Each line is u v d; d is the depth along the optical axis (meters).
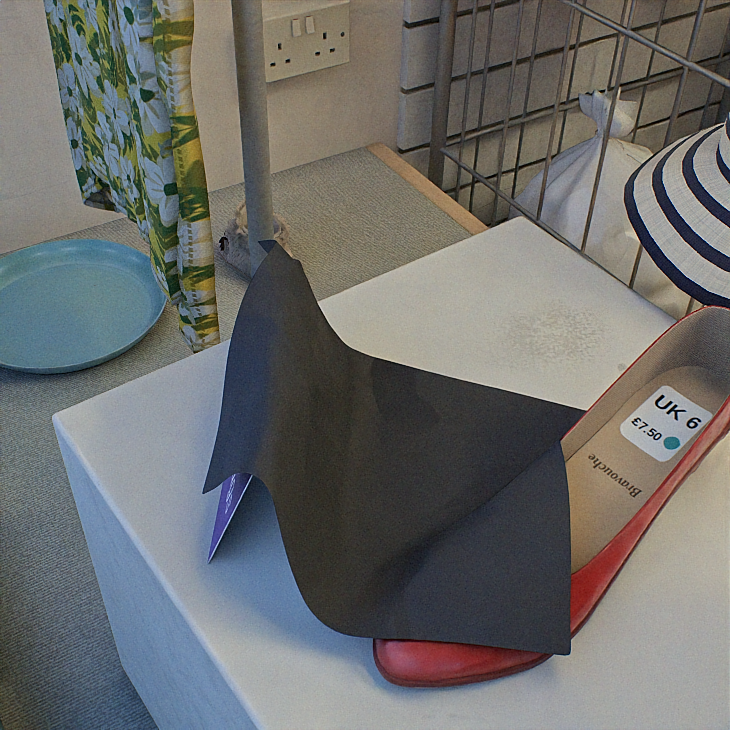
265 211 0.907
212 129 1.286
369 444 0.577
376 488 0.551
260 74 0.817
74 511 0.915
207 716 0.544
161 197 0.709
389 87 1.406
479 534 0.486
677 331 0.534
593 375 0.628
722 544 0.527
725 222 0.646
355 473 0.557
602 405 0.529
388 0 1.316
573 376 0.627
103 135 0.794
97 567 0.679
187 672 0.542
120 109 0.725
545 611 0.462
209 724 0.549
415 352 0.642
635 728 0.446
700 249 0.650
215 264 1.216
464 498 0.547
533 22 1.458
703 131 0.743
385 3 1.316
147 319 1.121
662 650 0.477
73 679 0.785
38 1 1.067
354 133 1.421
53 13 0.793
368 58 1.355
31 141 1.158
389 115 1.437
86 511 0.620
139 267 1.182
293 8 1.223
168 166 0.690
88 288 1.162
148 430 0.584
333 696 0.456
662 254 0.663
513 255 0.727
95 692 0.777
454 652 0.451
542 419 0.596
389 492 0.549
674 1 1.600
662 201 0.675
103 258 1.200
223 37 1.215
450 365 0.633
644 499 0.509
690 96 1.776
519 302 0.684
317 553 0.481
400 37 1.363
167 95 0.644
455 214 1.307
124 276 1.182
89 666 0.794
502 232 0.750
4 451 0.971
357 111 1.400
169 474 0.558
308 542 0.474
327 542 0.496
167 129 0.670
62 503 0.922
